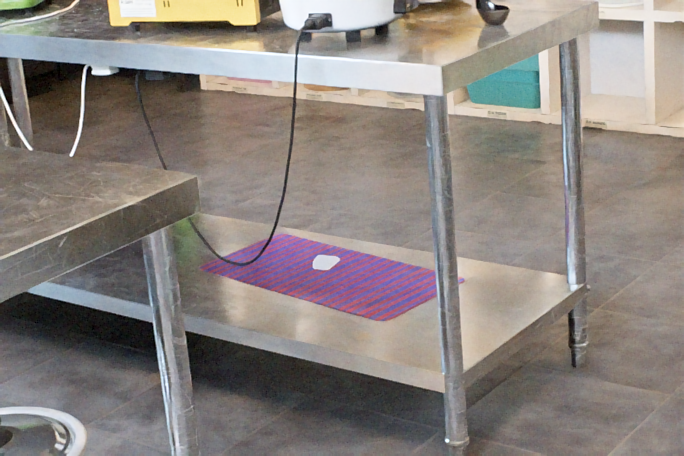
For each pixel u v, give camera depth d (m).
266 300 3.019
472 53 2.422
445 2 2.907
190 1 2.795
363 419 2.882
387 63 2.412
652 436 2.705
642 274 3.502
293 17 2.611
